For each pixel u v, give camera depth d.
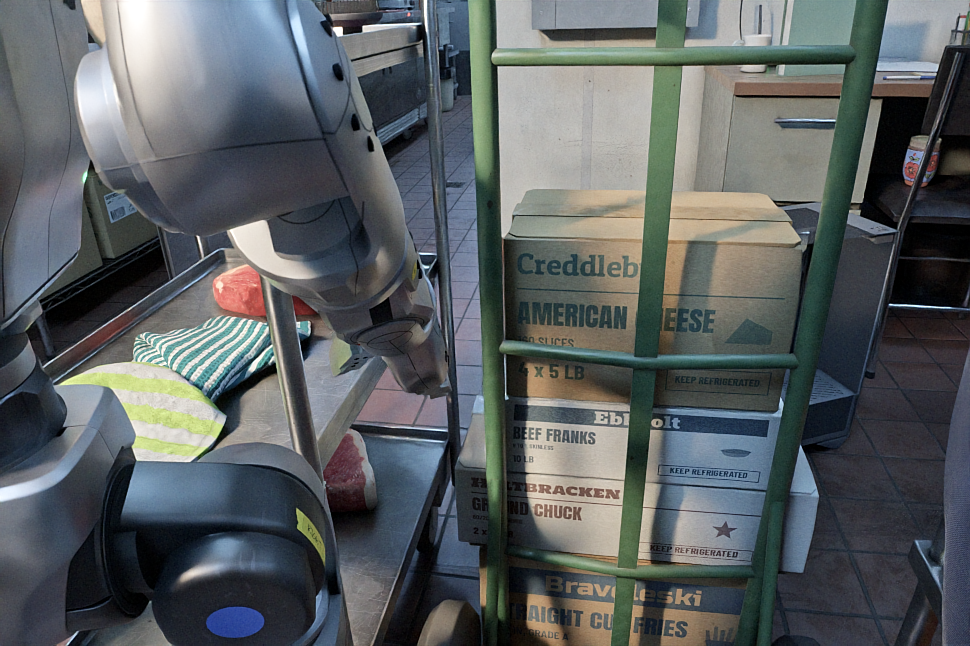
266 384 0.785
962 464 0.349
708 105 2.091
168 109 0.168
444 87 6.187
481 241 0.685
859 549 1.242
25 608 0.302
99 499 0.319
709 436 0.774
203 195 0.186
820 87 1.606
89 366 0.838
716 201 0.802
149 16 0.162
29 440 0.310
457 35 6.910
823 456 1.499
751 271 0.683
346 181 0.203
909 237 2.315
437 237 1.052
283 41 0.173
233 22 0.165
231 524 0.349
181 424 0.684
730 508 0.815
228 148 0.174
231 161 0.177
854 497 1.372
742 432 0.765
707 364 0.692
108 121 0.179
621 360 0.702
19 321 0.317
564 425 0.802
